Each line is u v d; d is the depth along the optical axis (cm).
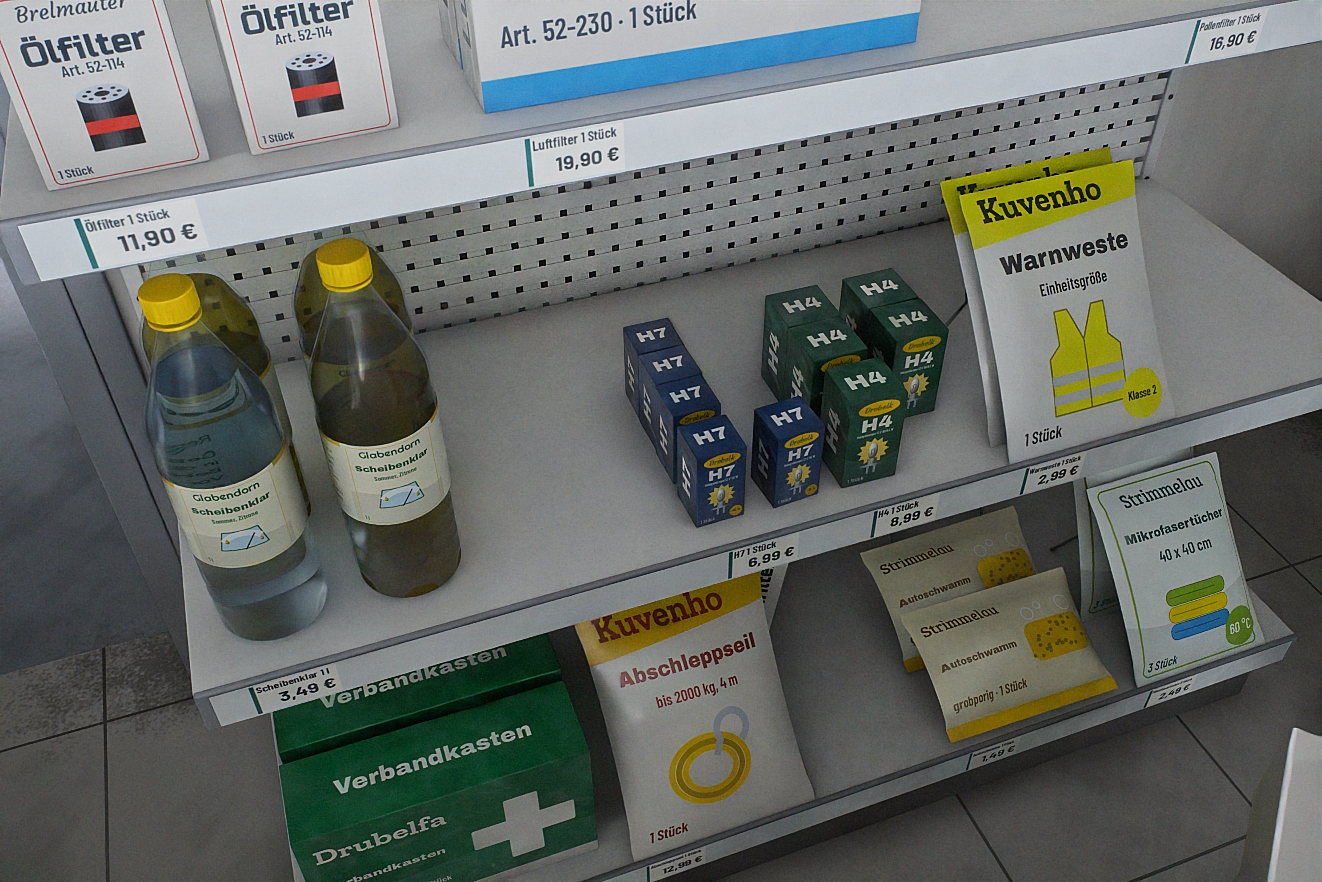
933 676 122.6
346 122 67.3
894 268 122.2
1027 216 98.2
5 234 61.0
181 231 64.1
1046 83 78.7
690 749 110.8
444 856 104.2
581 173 70.6
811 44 74.7
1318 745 38.1
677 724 110.6
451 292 112.8
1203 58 82.3
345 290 72.9
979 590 128.1
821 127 74.6
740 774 112.5
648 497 97.1
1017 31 78.5
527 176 69.4
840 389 93.2
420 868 104.1
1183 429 104.1
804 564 139.9
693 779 111.1
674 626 112.2
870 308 101.5
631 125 69.7
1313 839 35.7
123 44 60.5
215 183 63.5
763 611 115.8
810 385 97.8
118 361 110.6
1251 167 150.3
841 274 121.4
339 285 72.6
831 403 95.5
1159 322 114.8
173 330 70.0
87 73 60.7
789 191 119.5
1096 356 100.3
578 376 109.1
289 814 97.3
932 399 103.9
